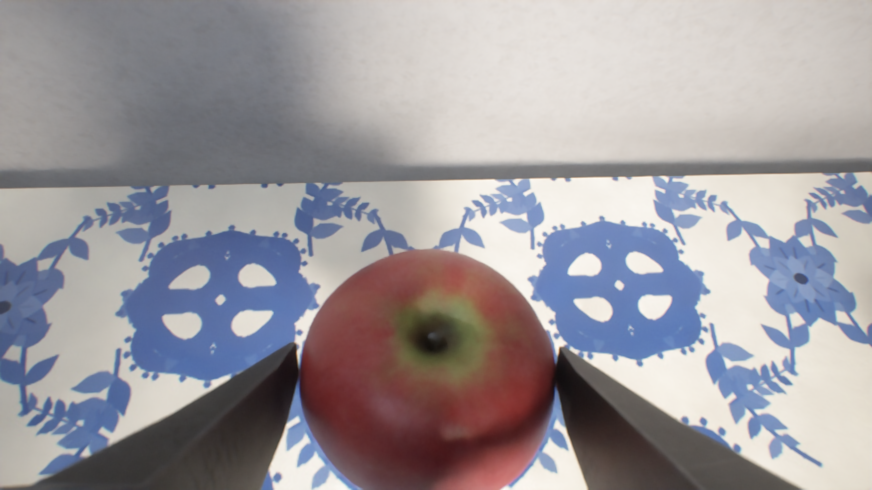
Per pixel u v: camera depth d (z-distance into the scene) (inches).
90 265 10.55
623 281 11.05
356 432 3.90
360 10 9.88
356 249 11.08
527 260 11.17
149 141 13.27
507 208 11.82
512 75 11.57
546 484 8.98
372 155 14.14
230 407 3.51
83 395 9.29
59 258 10.59
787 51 11.20
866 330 10.79
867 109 13.07
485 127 13.21
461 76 11.55
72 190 11.42
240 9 9.77
